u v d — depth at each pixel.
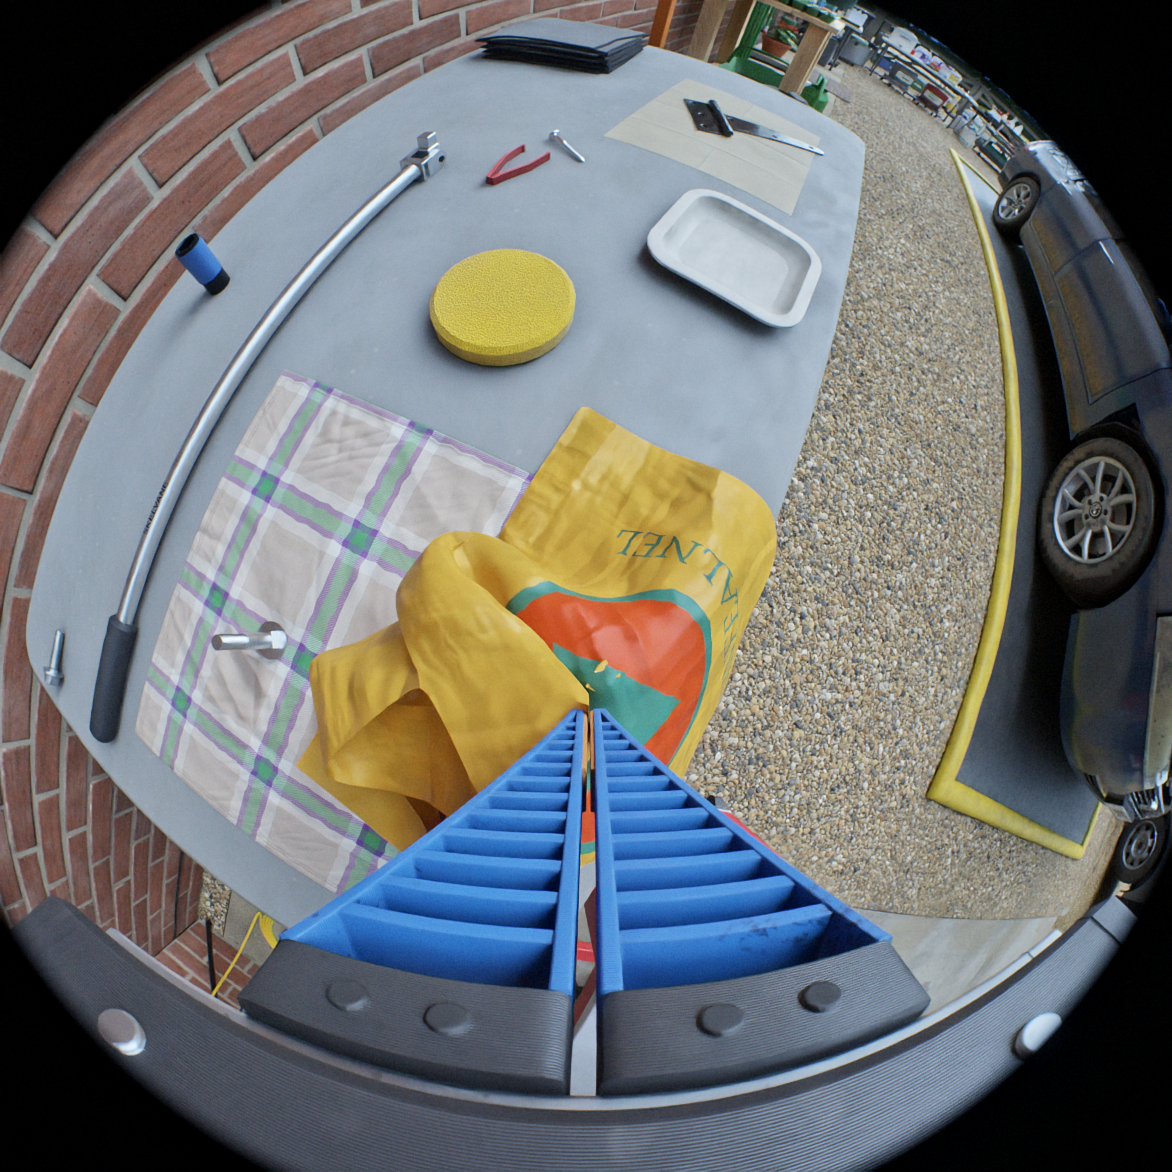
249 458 0.271
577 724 0.136
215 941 0.822
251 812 0.251
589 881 0.267
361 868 0.255
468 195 0.302
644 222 0.311
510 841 0.070
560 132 0.318
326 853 0.254
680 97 0.342
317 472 0.274
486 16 0.302
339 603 0.269
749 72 1.018
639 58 0.354
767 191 0.329
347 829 0.257
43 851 0.261
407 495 0.278
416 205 0.298
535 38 0.290
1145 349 0.421
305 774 0.258
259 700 0.259
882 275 1.211
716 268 0.306
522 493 0.283
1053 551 1.046
